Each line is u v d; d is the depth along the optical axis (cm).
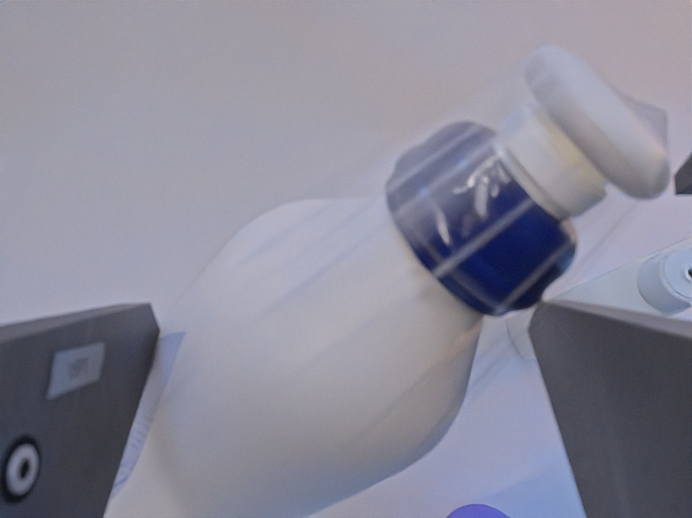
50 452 7.5
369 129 46.4
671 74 48.4
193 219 44.1
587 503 9.0
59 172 44.8
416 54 48.3
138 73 47.2
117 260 43.2
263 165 45.4
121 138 45.7
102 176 44.8
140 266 43.1
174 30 48.3
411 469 39.9
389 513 39.2
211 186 44.8
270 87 47.2
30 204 44.1
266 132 46.1
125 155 45.3
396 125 46.6
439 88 47.5
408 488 39.6
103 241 43.5
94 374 8.7
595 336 8.7
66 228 43.7
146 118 46.2
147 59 47.5
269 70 47.6
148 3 48.9
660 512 6.9
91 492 8.7
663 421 6.8
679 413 6.5
